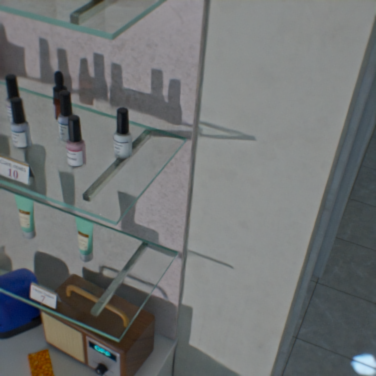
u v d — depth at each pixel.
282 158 0.855
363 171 3.200
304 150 0.830
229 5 0.747
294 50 0.746
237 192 0.931
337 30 0.707
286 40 0.743
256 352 1.162
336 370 2.194
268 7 0.727
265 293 1.046
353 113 0.889
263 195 0.912
